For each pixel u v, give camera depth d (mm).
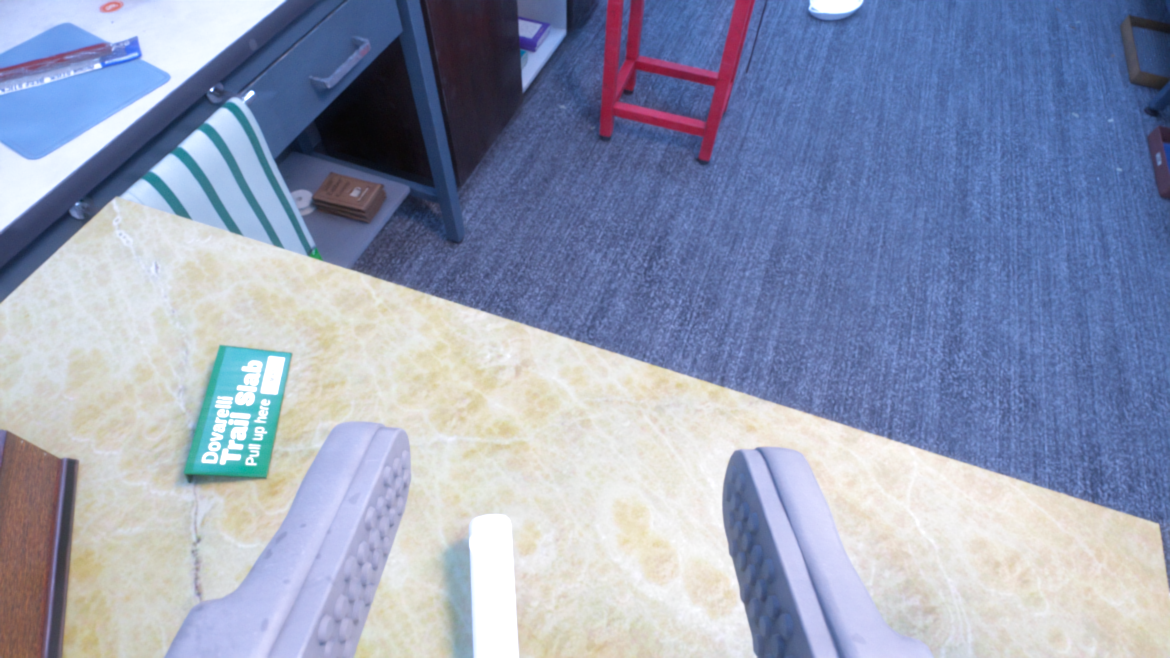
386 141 1694
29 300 526
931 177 1938
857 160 1974
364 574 80
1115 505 1357
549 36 2136
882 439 471
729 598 405
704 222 1807
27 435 458
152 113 718
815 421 478
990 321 1631
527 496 441
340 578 72
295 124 986
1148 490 1377
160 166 720
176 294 533
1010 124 2096
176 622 390
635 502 440
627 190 1875
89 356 497
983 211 1859
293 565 70
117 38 792
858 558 421
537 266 1702
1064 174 1961
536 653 385
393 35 1151
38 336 506
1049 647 392
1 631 344
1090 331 1620
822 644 67
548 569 413
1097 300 1678
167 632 386
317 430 465
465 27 1469
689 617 398
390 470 89
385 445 91
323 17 967
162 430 462
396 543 420
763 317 1622
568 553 419
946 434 1446
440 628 392
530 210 1820
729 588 409
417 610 397
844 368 1541
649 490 445
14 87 726
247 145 818
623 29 2363
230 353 480
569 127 2033
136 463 448
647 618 398
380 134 1679
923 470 457
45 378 485
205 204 783
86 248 560
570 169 1921
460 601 401
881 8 2495
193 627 63
